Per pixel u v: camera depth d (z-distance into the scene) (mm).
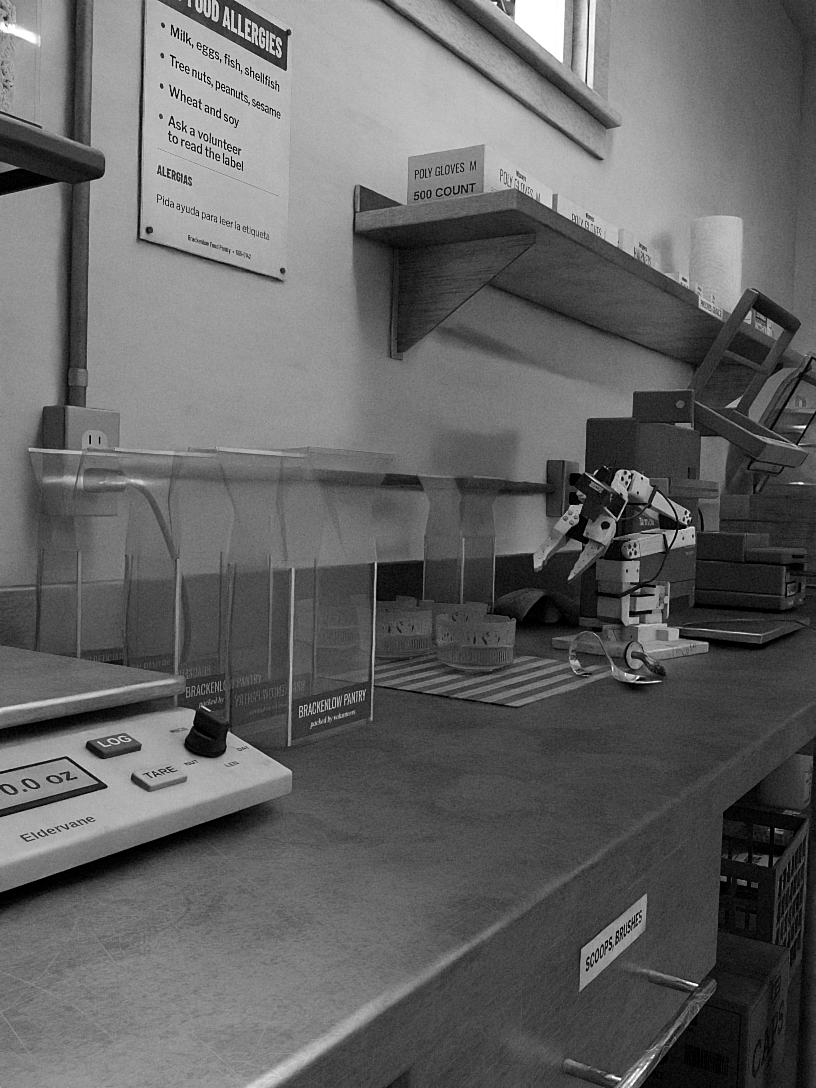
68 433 1063
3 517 1049
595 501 1277
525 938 515
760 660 1362
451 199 1421
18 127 576
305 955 450
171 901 505
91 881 527
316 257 1449
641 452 1572
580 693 1090
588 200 2208
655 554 1646
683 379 2781
